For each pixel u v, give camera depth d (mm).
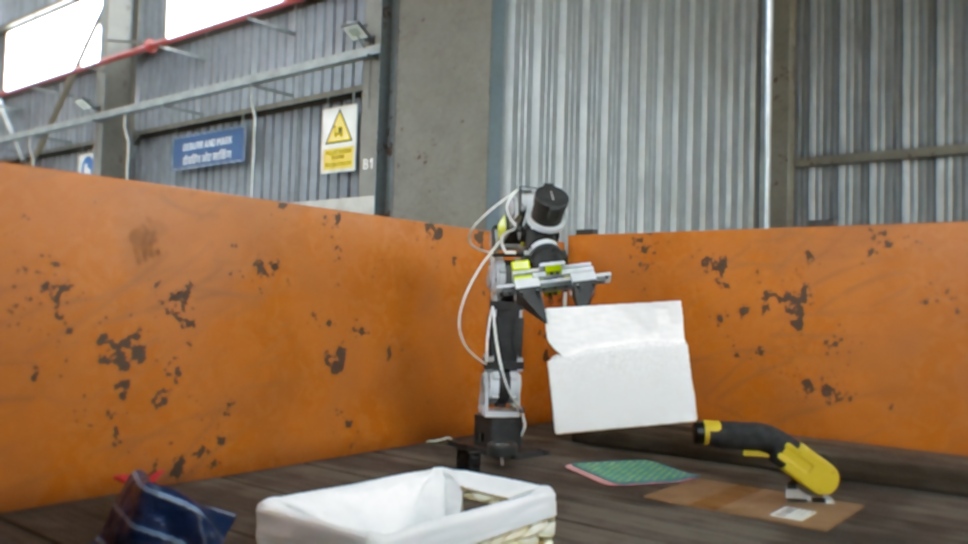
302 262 1609
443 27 3491
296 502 716
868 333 1839
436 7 3522
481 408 1804
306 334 1616
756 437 1345
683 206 4799
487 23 3342
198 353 1431
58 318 1246
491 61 3328
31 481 1215
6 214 1190
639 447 1842
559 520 1223
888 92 5352
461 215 3372
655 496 1383
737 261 2034
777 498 1395
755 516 1267
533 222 1471
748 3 5612
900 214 5284
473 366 2019
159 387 1374
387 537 612
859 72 5469
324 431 1650
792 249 1953
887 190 5324
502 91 3384
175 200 1398
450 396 1951
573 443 1922
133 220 1340
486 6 3350
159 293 1374
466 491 837
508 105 3454
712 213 5124
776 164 5602
